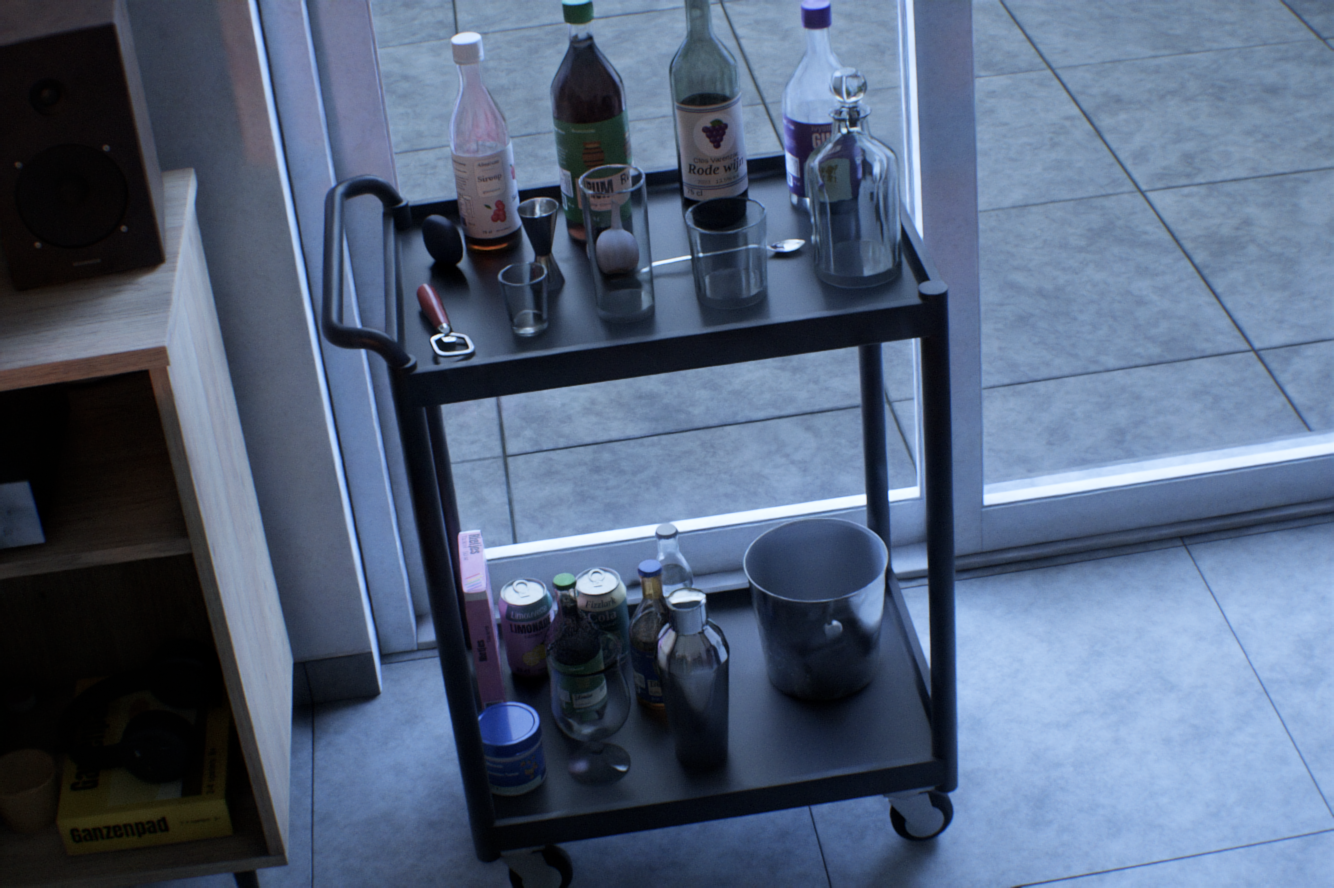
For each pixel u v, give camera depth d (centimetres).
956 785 252.3
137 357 211.8
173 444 219.7
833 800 250.6
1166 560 302.3
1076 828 258.8
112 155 218.9
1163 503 304.6
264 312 263.1
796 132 237.2
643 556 304.6
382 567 293.4
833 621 253.8
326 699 292.5
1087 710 277.0
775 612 257.4
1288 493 306.4
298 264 261.1
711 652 246.6
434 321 226.3
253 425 270.9
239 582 244.9
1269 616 289.2
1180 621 290.4
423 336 226.8
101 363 211.6
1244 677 279.1
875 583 256.7
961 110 270.2
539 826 247.5
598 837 249.5
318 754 283.9
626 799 252.1
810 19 232.0
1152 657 284.6
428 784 277.0
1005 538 304.4
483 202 237.0
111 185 221.3
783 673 263.2
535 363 217.0
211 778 252.7
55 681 278.9
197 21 243.4
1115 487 302.7
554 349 217.3
